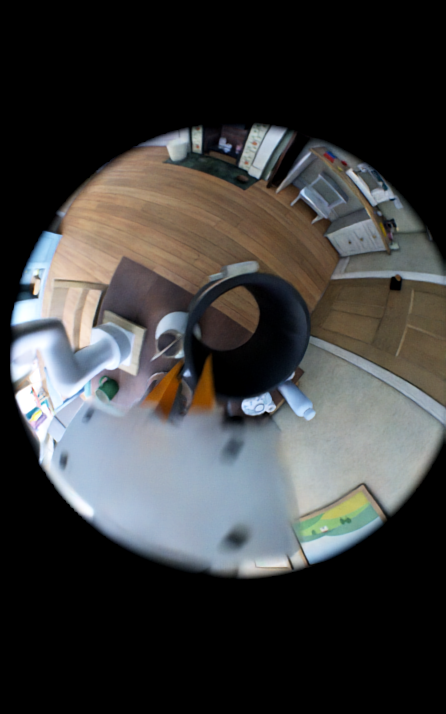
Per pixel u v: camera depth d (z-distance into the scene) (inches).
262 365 6.99
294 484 20.56
